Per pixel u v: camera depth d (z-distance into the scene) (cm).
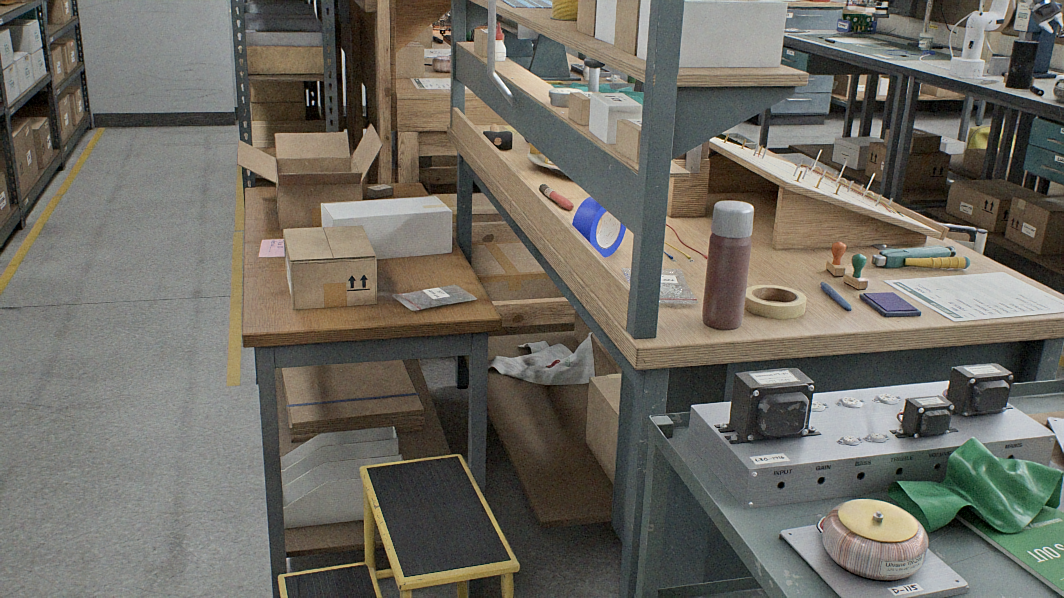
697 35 159.5
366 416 283.4
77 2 699.9
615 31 181.7
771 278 200.4
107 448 310.3
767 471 135.9
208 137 715.6
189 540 267.4
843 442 142.6
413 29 349.7
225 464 303.8
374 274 222.2
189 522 275.1
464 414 338.7
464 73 303.2
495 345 348.6
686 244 219.1
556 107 215.6
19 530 269.1
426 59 406.7
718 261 170.7
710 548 194.7
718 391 185.5
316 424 280.2
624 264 205.4
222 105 749.7
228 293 435.1
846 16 640.3
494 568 179.8
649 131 157.1
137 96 733.5
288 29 364.7
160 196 571.6
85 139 697.3
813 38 599.0
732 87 159.6
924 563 125.0
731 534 129.1
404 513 194.2
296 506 240.7
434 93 334.4
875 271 206.5
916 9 589.9
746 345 171.4
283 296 227.3
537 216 225.9
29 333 388.9
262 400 215.3
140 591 247.2
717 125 161.2
